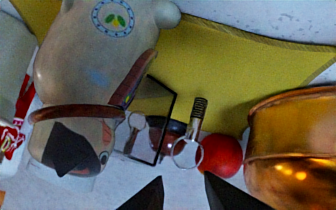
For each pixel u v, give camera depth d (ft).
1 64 0.583
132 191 1.438
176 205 1.357
